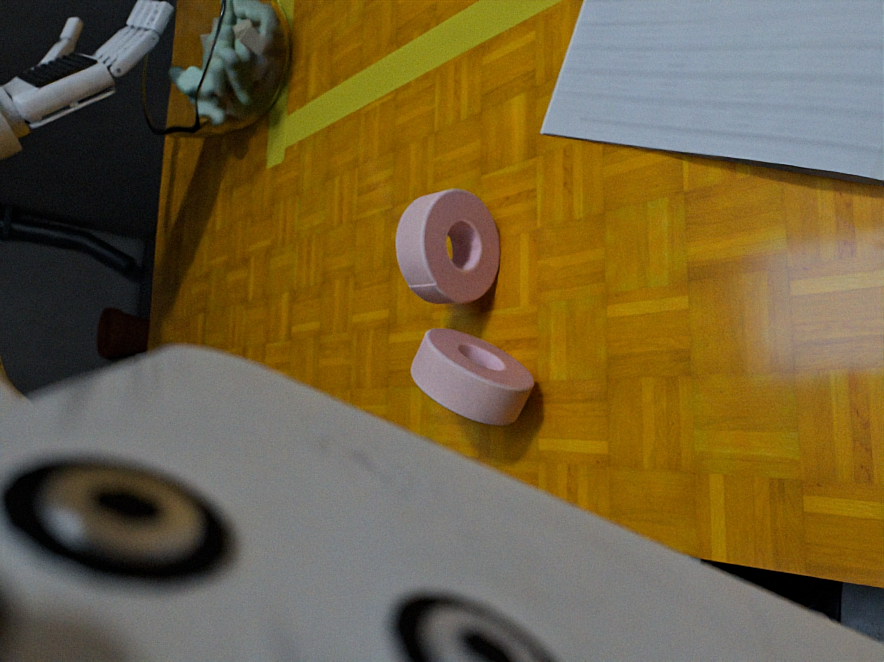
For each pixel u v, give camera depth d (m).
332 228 0.552
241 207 0.684
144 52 0.587
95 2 1.349
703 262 0.311
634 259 0.339
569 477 0.353
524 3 0.416
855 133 0.258
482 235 0.395
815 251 0.276
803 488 0.269
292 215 0.604
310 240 0.575
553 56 0.394
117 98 1.765
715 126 0.306
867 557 0.250
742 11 0.303
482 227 0.395
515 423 0.384
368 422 0.052
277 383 0.050
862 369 0.258
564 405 0.360
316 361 0.547
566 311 0.366
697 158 0.319
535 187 0.393
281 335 0.594
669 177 0.329
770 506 0.277
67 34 0.657
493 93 0.428
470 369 0.335
